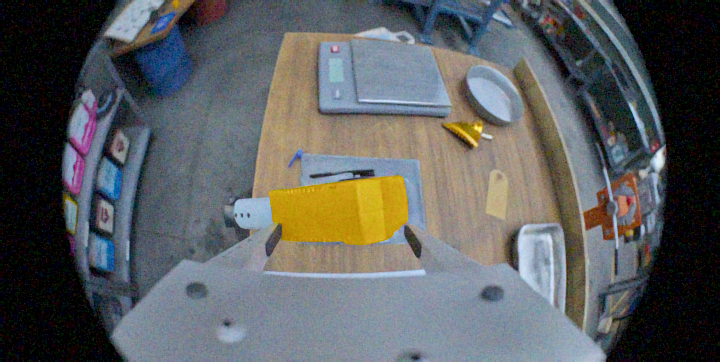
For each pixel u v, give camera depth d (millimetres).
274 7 1836
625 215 603
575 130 1979
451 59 528
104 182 769
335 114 414
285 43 463
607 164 1975
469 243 370
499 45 2199
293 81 427
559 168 435
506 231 389
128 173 988
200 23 1619
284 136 384
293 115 401
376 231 124
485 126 466
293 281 60
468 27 2076
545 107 470
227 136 1316
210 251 1075
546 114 469
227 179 1228
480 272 64
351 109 403
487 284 57
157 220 1055
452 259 101
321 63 426
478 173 420
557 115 1973
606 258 1479
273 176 358
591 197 1686
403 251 350
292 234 145
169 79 1246
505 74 556
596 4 1464
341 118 413
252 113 1396
